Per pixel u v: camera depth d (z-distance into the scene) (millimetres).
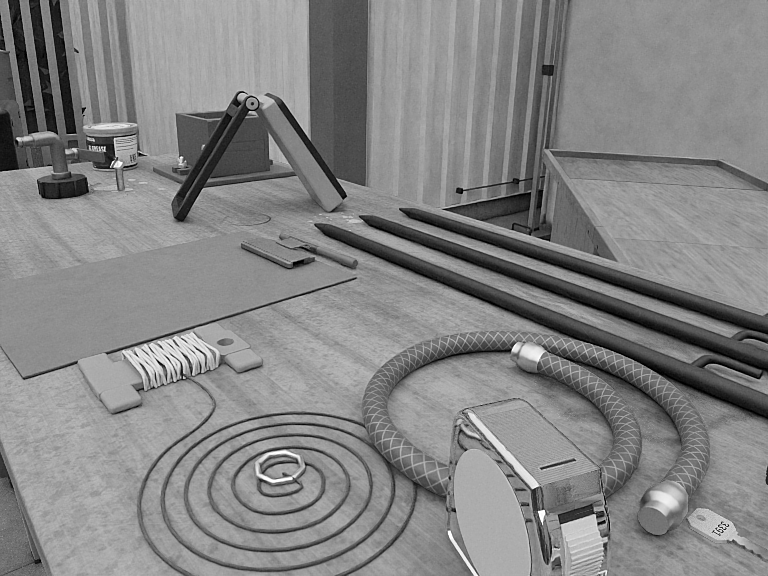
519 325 561
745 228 1257
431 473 339
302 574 290
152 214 886
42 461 361
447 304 602
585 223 1247
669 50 3019
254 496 340
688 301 596
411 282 656
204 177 829
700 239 1169
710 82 2903
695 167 1935
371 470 365
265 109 827
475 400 440
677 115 3065
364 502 339
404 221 881
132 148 1183
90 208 911
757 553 303
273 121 836
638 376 450
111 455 369
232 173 1105
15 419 400
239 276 651
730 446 392
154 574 286
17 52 6630
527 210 4549
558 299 622
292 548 304
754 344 534
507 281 666
